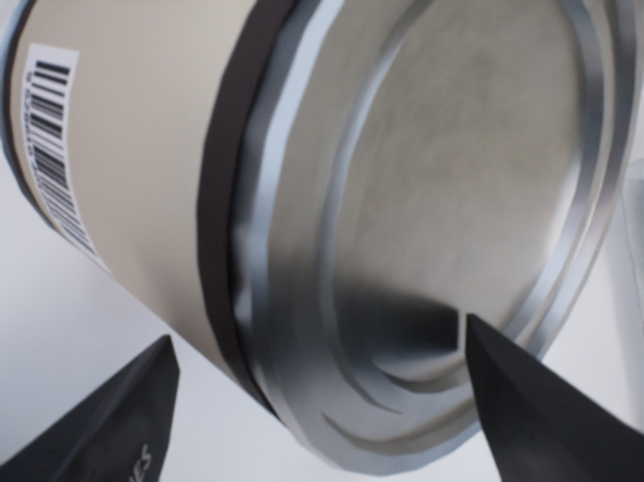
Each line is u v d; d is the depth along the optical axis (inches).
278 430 11.68
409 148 3.28
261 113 2.59
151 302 4.22
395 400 3.82
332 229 2.89
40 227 13.04
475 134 3.69
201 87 2.96
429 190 3.54
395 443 4.12
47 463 3.03
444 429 4.58
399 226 3.44
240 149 2.69
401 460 4.05
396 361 3.90
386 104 2.86
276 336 2.78
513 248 4.56
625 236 11.82
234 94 2.74
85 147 4.06
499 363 3.58
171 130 3.13
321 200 2.87
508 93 3.80
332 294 3.03
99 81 3.89
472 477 11.17
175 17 3.34
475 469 11.20
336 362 3.37
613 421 2.94
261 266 2.61
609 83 4.54
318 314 3.13
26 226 13.07
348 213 2.92
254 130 2.60
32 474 2.95
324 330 3.21
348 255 3.02
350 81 2.75
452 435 4.55
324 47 2.43
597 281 11.69
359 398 3.66
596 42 4.21
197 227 3.00
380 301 3.55
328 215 2.89
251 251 2.60
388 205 3.31
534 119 4.15
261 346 2.80
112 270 4.74
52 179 4.87
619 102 4.94
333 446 3.42
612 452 2.72
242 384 3.53
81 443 3.17
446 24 3.16
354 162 2.83
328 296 3.05
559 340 11.53
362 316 3.47
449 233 3.85
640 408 11.15
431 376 4.30
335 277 3.01
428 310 3.97
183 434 11.84
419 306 3.88
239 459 11.64
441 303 4.06
